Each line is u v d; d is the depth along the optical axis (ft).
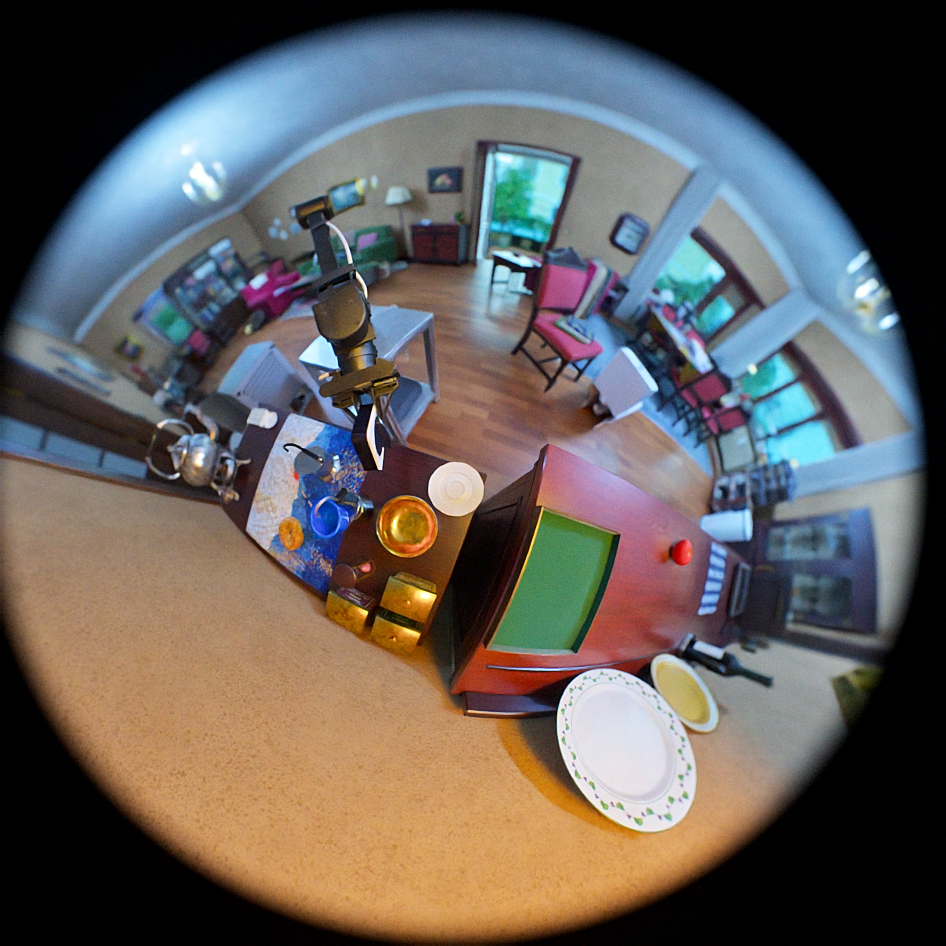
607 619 0.784
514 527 1.183
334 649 0.770
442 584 1.275
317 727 0.213
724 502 2.931
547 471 0.998
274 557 1.245
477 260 6.270
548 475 0.993
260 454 1.474
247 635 0.431
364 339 0.678
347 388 0.734
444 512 1.346
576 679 0.622
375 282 6.340
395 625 0.974
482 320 5.282
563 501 0.962
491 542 1.612
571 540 0.897
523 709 0.527
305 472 1.231
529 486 1.132
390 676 0.741
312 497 1.390
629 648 0.696
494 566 1.250
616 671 0.608
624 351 2.261
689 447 4.512
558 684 0.672
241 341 5.956
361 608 1.001
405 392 3.534
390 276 6.504
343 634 0.965
